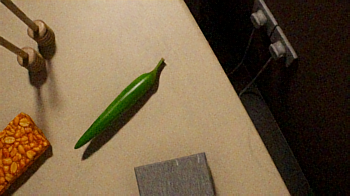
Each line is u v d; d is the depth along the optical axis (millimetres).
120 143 347
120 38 365
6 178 335
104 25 369
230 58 1314
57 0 379
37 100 361
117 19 369
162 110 350
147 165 311
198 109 347
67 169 347
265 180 331
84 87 360
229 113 344
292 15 721
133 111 352
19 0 383
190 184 304
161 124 347
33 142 339
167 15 366
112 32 367
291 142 1193
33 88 364
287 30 785
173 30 363
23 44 373
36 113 359
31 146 339
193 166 307
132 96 339
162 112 349
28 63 341
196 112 347
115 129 350
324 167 975
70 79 362
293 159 1235
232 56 1314
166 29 363
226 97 347
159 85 354
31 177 348
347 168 811
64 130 354
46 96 361
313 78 774
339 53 609
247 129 340
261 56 1063
